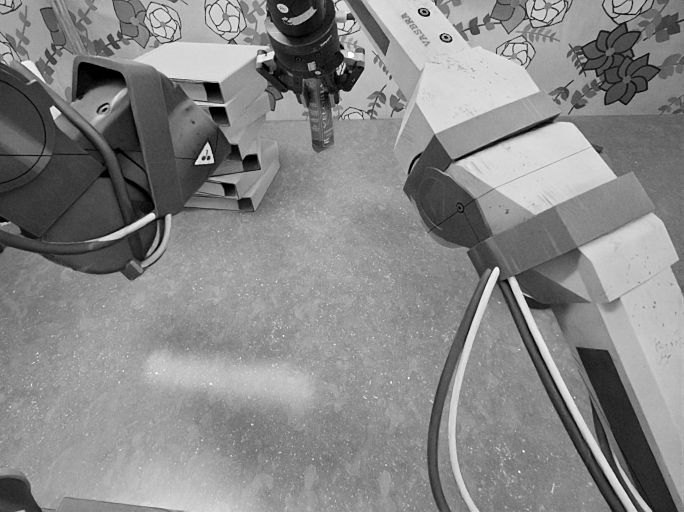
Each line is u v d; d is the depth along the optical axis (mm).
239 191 742
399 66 261
